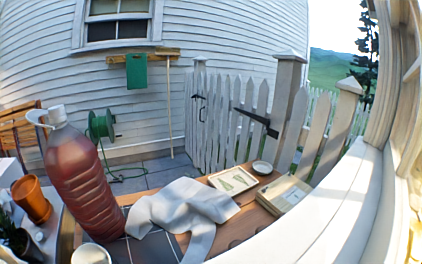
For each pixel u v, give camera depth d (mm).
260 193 424
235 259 116
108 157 1598
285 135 670
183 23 1473
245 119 891
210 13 1562
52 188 347
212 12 1560
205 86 1280
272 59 2293
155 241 293
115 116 1512
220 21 1655
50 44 823
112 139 1317
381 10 156
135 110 1602
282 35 2212
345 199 161
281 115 656
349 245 90
